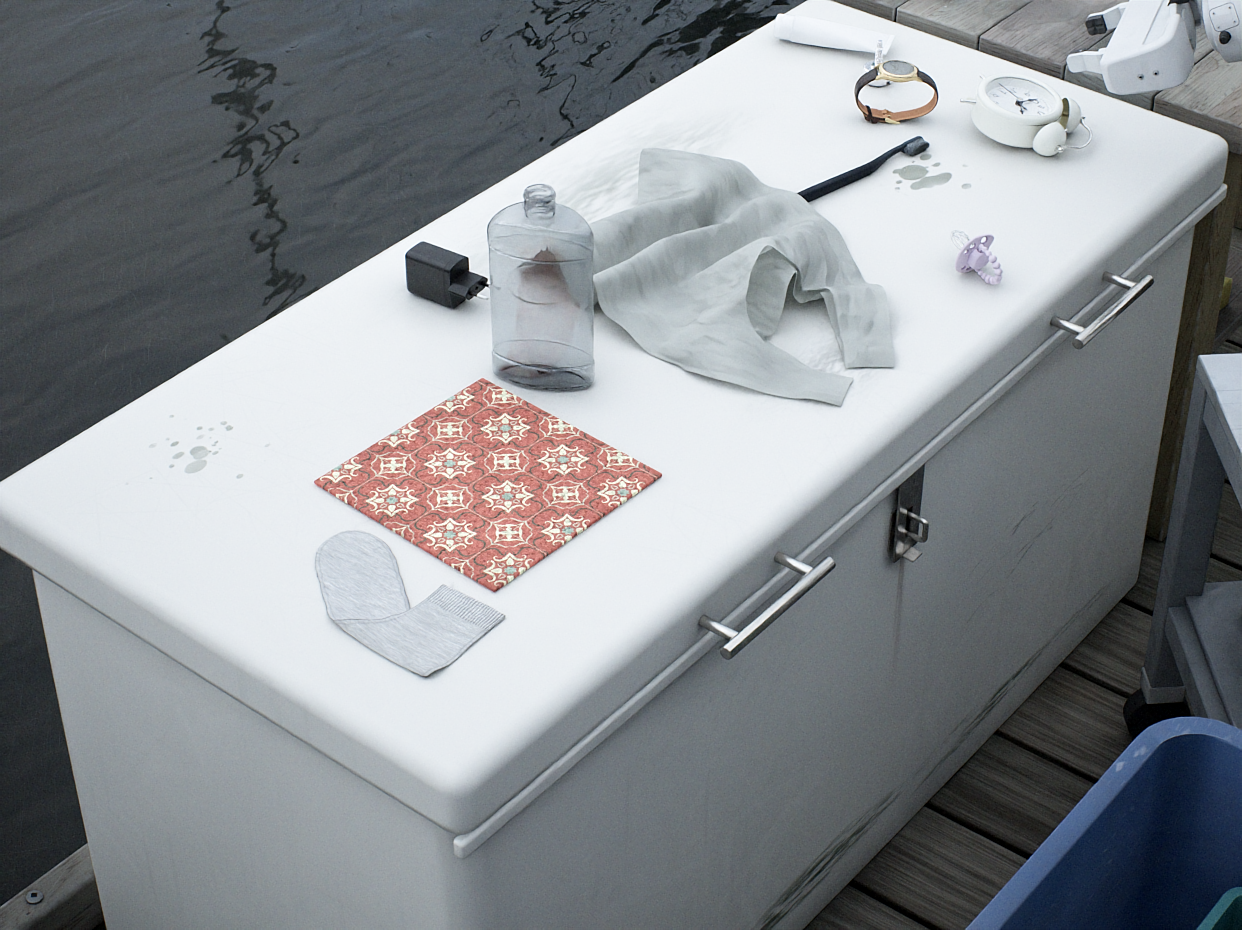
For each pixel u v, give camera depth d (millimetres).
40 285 5143
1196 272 2576
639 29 6214
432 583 1794
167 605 1774
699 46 6135
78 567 1828
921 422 2015
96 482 1893
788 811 2128
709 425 1970
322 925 1873
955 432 2082
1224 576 2732
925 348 2069
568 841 1803
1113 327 2350
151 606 1782
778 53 2541
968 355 2066
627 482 1897
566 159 2342
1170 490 2741
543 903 1807
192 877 1990
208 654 1754
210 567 1806
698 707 1900
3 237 5311
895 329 2094
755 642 1942
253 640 1736
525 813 1732
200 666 1771
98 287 5139
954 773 2448
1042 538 2402
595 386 2016
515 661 1721
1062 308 2181
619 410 1987
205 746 1859
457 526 1847
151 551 1821
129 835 2034
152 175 5551
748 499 1887
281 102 5860
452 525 1848
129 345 4950
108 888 2119
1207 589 2376
